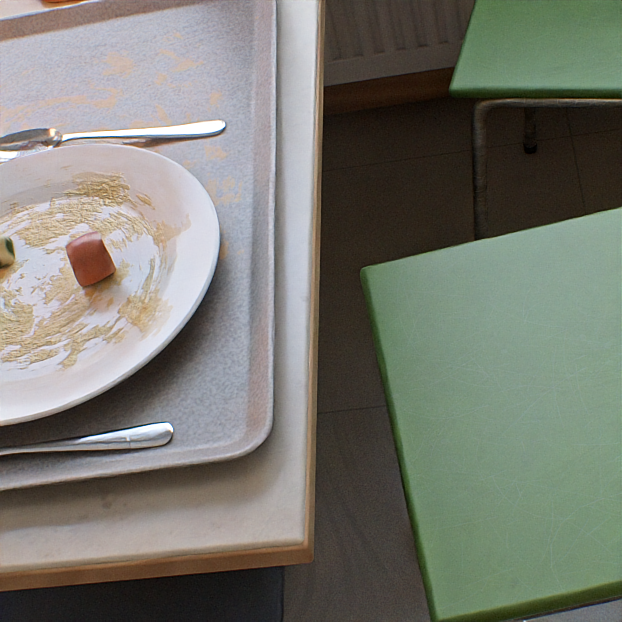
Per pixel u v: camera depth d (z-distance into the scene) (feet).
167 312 2.766
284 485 2.488
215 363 2.714
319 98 3.319
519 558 3.309
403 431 3.662
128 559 2.453
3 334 2.868
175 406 2.655
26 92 3.545
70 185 3.159
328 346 5.984
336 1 6.238
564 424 3.564
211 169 3.152
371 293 4.053
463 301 3.951
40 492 2.599
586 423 3.551
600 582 3.216
